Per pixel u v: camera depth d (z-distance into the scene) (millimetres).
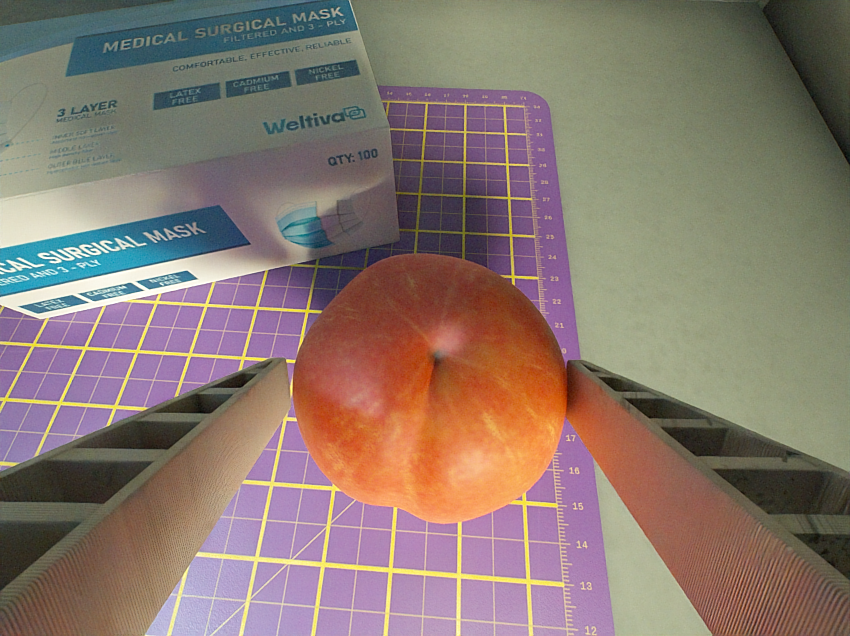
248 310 166
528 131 211
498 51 248
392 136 211
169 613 121
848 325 164
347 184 136
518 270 173
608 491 138
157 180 114
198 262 156
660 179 200
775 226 187
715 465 54
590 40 252
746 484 54
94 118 118
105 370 155
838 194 195
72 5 276
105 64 129
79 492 57
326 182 132
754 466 54
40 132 116
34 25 141
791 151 208
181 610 121
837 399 151
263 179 124
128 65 129
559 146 211
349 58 129
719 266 177
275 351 158
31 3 277
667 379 155
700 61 242
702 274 176
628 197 195
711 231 186
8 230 117
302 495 135
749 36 252
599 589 123
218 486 68
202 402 79
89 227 124
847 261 178
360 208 150
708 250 181
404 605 121
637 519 67
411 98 224
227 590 123
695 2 270
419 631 118
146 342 160
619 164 205
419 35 256
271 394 91
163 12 144
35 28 140
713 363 158
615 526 133
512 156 203
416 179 197
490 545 128
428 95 225
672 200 194
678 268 177
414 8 270
